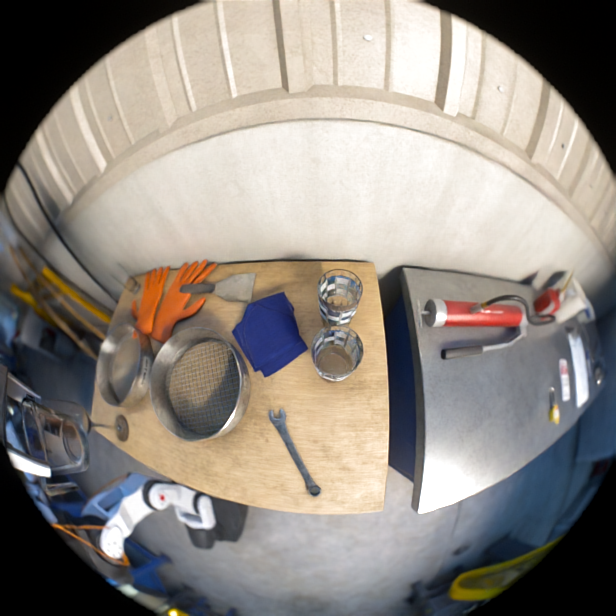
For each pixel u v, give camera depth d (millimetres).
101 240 351
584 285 298
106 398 277
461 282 431
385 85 132
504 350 341
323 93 151
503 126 108
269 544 671
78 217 243
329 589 422
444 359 340
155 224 353
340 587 429
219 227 389
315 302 410
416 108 145
